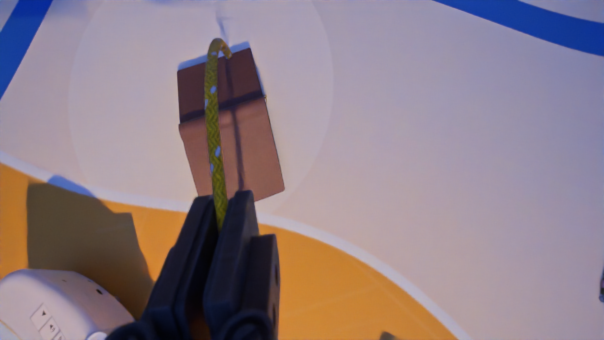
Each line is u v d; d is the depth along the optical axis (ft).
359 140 1.297
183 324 0.249
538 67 1.379
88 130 1.295
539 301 1.164
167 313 0.239
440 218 1.229
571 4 1.451
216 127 0.338
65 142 1.283
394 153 1.286
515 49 1.398
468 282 1.177
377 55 1.385
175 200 1.235
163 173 1.258
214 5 1.433
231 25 1.412
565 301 1.165
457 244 1.208
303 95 1.340
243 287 0.278
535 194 1.253
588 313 1.158
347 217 1.226
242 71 1.272
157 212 1.224
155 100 1.328
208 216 0.323
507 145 1.298
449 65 1.377
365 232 1.214
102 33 1.396
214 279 0.252
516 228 1.223
